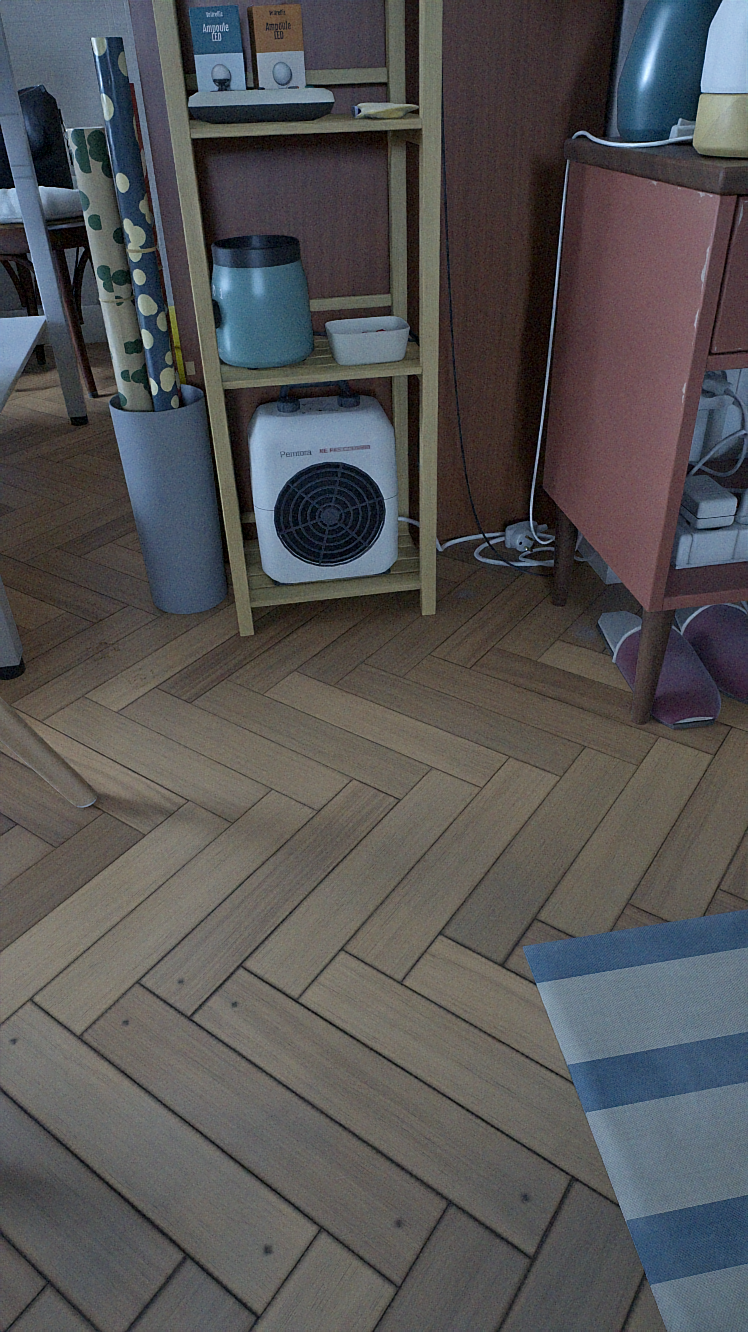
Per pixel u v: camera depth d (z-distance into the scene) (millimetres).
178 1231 601
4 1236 602
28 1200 620
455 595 1308
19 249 1943
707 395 1164
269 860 881
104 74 926
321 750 1020
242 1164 637
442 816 925
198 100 926
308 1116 665
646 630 968
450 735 1036
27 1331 556
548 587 1320
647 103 860
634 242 855
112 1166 638
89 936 809
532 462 1409
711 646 1113
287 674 1150
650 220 818
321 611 1281
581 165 953
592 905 823
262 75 987
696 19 819
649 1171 621
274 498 1159
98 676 1158
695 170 719
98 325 2581
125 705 1104
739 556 972
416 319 1253
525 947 781
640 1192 610
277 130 905
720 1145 634
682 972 755
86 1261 588
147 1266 584
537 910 820
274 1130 657
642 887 839
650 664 988
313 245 1176
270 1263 584
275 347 1052
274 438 1121
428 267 999
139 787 976
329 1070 695
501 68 1100
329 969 772
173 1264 585
